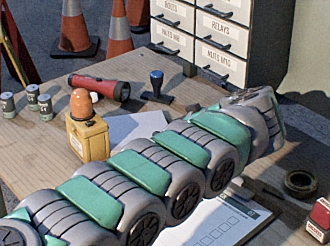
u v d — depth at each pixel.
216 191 0.687
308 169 1.103
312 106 1.107
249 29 0.987
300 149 1.164
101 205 0.559
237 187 1.040
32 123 1.265
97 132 1.089
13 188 1.070
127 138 1.175
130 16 3.684
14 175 1.098
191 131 0.698
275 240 0.934
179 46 1.173
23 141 1.202
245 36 0.999
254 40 1.003
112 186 0.589
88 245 0.519
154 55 1.562
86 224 0.541
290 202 1.018
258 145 0.739
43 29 3.732
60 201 0.570
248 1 0.958
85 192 0.576
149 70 1.483
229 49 1.048
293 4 1.037
